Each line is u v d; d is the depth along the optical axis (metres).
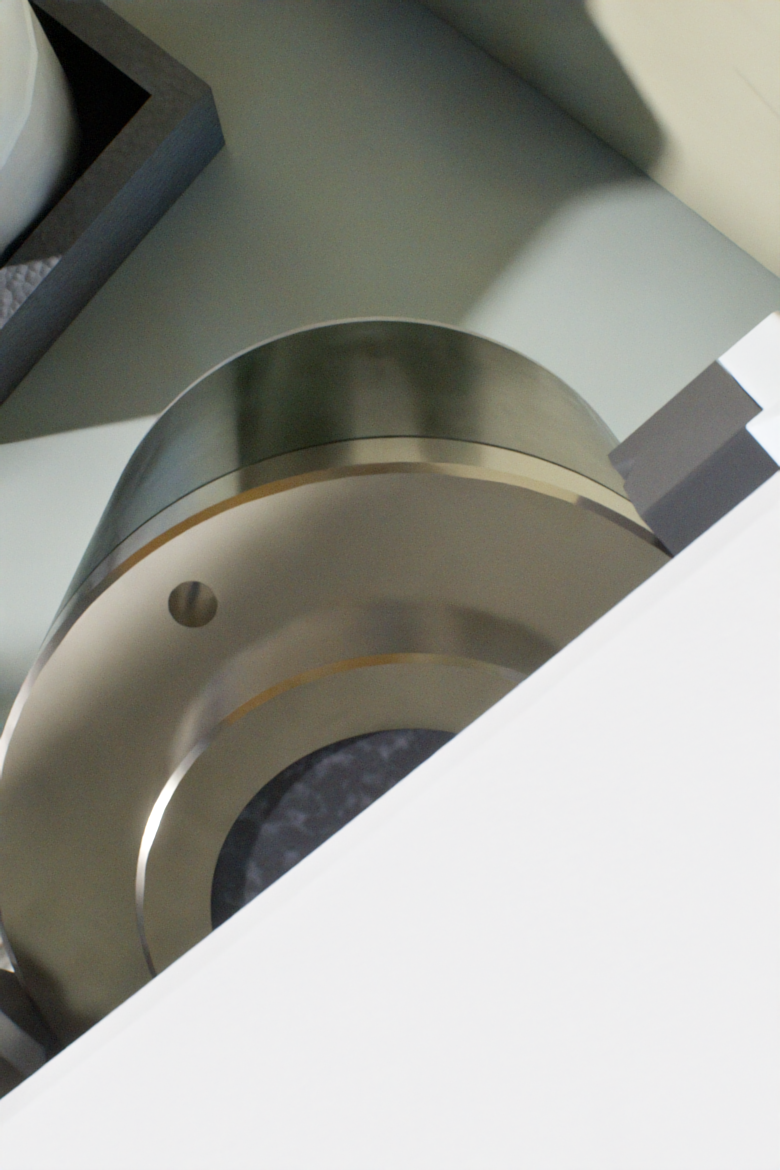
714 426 0.104
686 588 0.064
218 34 0.452
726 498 0.102
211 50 0.452
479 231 0.450
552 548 0.116
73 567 0.446
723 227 0.444
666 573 0.068
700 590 0.063
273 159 0.451
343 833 0.072
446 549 0.116
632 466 0.111
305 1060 0.057
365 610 0.117
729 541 0.064
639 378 0.449
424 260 0.450
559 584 0.117
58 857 0.122
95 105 0.439
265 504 0.115
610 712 0.061
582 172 0.451
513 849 0.058
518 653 0.116
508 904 0.055
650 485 0.105
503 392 0.145
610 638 0.066
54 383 0.448
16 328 0.409
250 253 0.449
